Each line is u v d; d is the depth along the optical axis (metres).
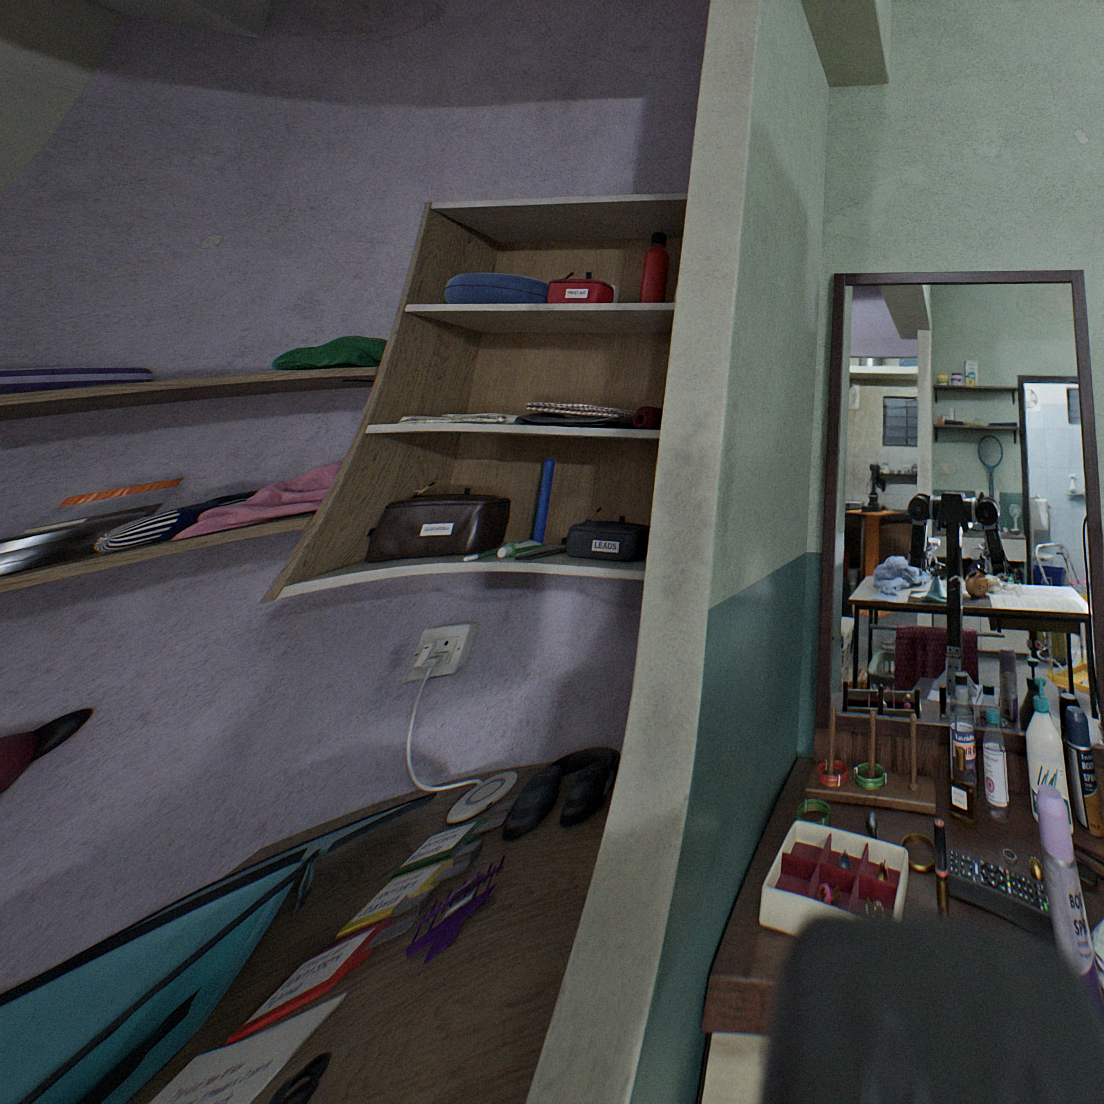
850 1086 0.162
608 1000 0.808
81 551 1.535
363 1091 1.013
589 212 1.600
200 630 1.663
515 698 1.499
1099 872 1.126
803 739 1.379
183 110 2.114
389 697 1.550
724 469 0.962
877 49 1.662
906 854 1.043
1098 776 1.261
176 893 1.531
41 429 1.854
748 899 1.014
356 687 1.569
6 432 1.859
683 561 0.914
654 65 1.957
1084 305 1.504
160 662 1.656
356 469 1.444
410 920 1.172
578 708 1.469
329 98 2.100
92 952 1.250
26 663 1.697
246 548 1.703
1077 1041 0.175
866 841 1.068
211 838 1.544
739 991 0.928
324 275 1.915
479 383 1.734
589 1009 0.810
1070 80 1.727
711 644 0.898
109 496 1.646
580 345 1.719
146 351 1.894
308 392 1.809
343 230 1.954
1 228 2.025
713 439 0.958
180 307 1.925
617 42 2.006
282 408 1.804
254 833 1.531
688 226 1.068
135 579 1.718
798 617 1.403
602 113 1.936
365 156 2.024
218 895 1.239
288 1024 1.131
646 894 0.818
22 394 1.560
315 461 1.746
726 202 1.070
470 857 1.246
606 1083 0.797
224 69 2.151
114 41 2.185
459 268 1.696
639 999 0.802
